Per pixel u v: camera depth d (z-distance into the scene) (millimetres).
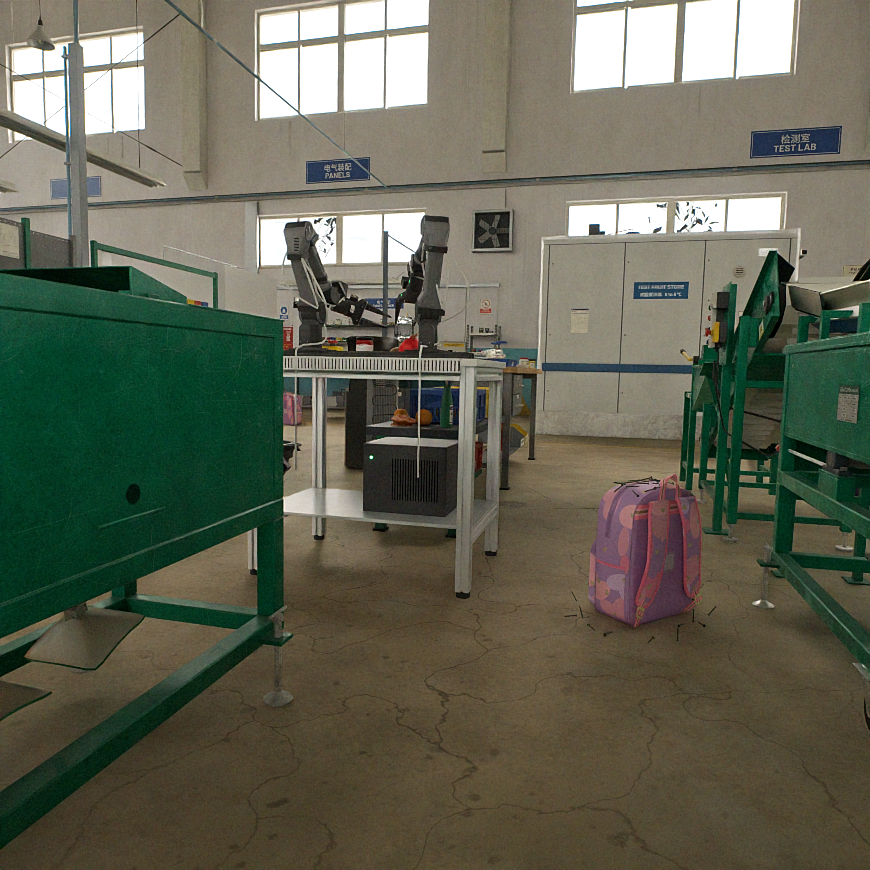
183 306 1166
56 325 903
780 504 2204
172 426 1157
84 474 965
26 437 864
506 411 4236
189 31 12626
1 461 830
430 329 2157
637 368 7935
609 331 8003
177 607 1623
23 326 852
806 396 1961
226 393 1318
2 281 815
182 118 12827
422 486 2376
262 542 1545
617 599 1981
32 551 882
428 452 2359
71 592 945
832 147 10235
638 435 8019
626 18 10950
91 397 971
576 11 11131
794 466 2183
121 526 1045
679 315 7781
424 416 3108
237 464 1369
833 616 1641
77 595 957
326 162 12401
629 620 1970
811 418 1904
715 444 4098
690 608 2104
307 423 9219
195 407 1220
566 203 11453
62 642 1220
